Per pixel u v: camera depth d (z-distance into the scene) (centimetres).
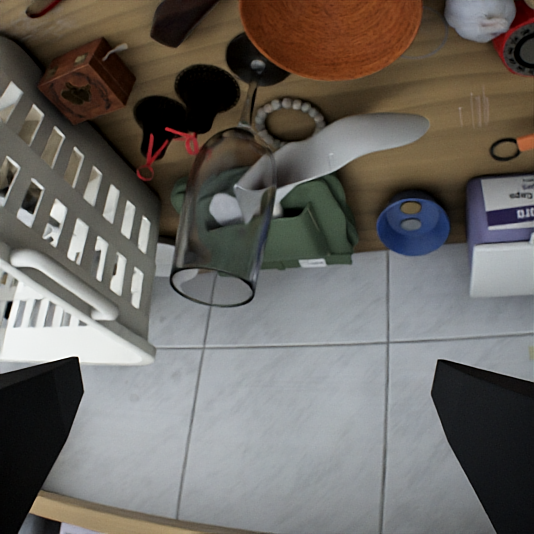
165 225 65.6
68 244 42.4
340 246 58.5
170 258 72.5
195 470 59.4
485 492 8.7
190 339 69.7
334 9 34.1
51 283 38.6
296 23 34.5
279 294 67.9
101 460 64.9
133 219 52.7
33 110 46.9
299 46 35.0
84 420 69.4
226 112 46.3
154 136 45.0
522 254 44.3
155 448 63.0
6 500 7.7
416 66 38.7
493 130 43.5
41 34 39.3
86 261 44.4
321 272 67.1
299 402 59.1
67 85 39.7
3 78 37.0
